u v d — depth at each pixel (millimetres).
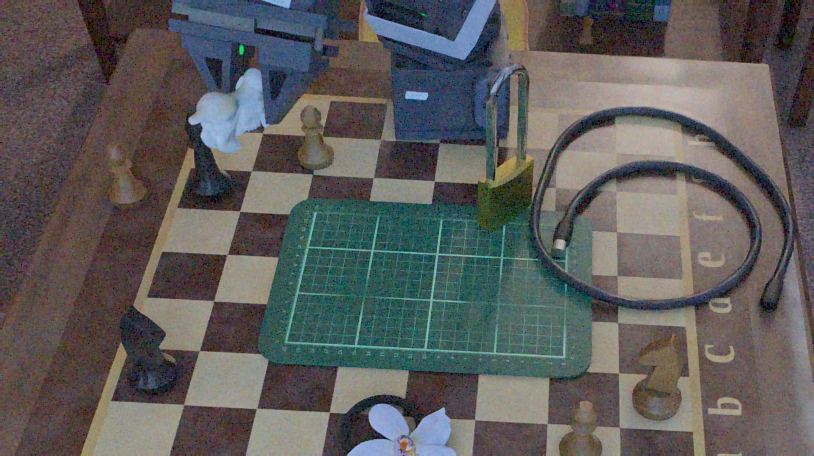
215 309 825
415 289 842
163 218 882
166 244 864
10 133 2041
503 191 861
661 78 1025
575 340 818
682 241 892
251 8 661
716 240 895
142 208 888
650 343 752
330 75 1005
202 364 792
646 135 972
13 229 1890
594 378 801
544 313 833
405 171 929
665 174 942
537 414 778
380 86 998
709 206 919
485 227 882
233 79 708
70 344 798
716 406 790
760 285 866
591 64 1033
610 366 808
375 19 885
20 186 1956
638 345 822
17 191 1948
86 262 849
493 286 848
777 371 813
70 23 2258
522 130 844
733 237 898
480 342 813
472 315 829
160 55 1012
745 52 1920
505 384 794
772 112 1001
